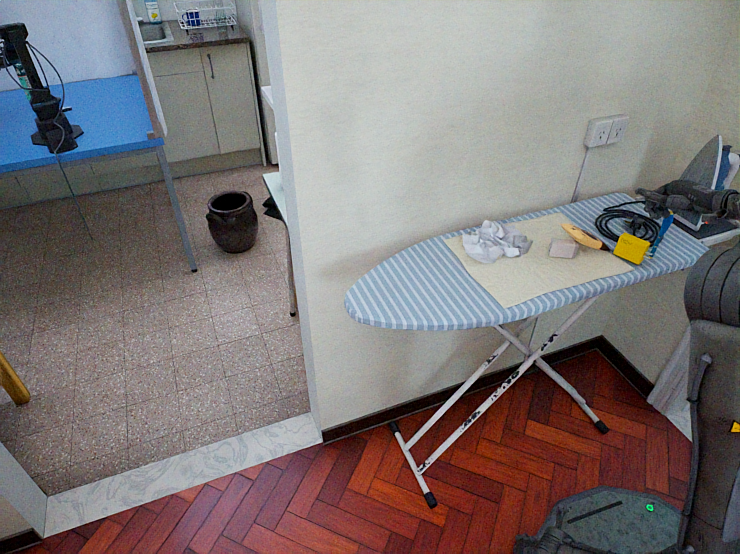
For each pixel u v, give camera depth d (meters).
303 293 1.482
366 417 1.912
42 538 1.643
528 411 2.025
